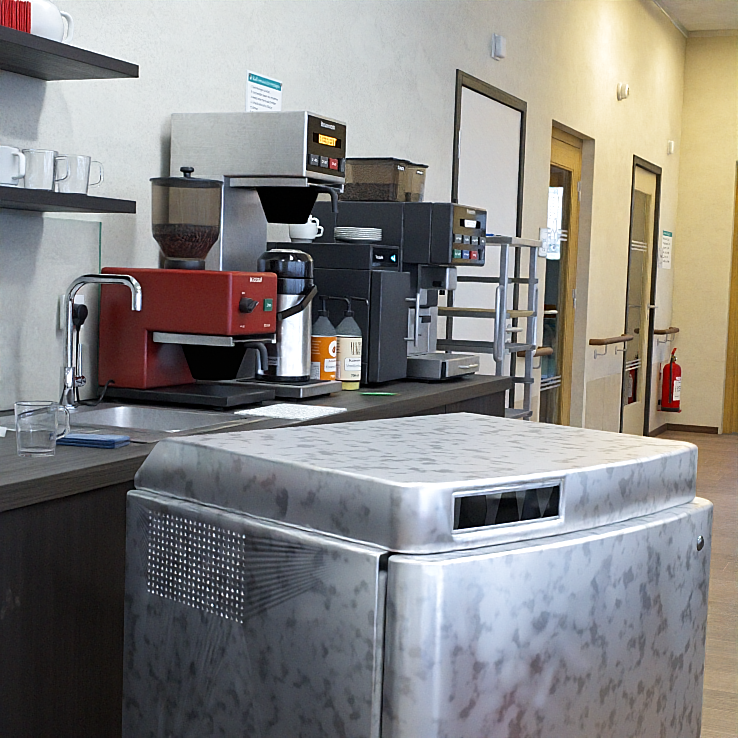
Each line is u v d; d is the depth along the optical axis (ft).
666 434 33.781
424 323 13.558
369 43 14.900
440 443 6.540
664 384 33.240
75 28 9.778
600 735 5.960
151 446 7.726
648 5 29.260
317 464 5.688
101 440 7.567
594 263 25.939
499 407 13.920
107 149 10.258
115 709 7.367
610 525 6.069
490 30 18.938
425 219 12.728
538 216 21.930
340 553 5.453
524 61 20.617
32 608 6.600
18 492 6.336
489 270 19.605
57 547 6.764
